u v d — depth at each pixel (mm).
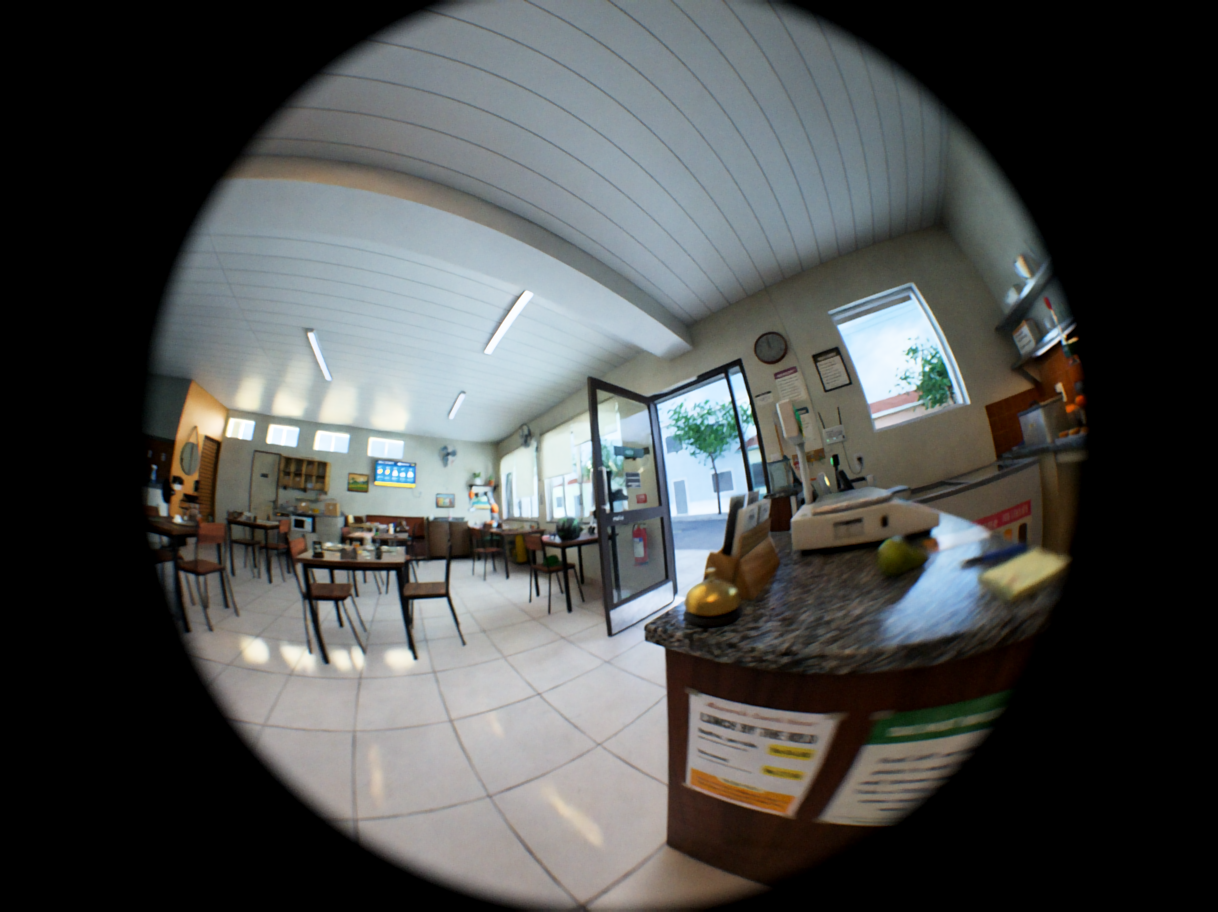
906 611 121
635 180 1003
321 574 1866
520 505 5117
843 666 121
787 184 855
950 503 506
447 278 1498
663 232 1395
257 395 1532
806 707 136
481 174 806
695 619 280
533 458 4630
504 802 227
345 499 3418
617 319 1946
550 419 4389
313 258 709
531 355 2787
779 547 576
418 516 4548
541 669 1208
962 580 85
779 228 1223
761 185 921
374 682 630
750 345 1994
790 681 164
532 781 357
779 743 132
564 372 3267
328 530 2686
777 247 1401
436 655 1149
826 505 434
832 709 113
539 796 288
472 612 2036
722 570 365
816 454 1532
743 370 2045
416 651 1121
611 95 466
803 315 1627
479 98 349
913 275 822
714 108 487
